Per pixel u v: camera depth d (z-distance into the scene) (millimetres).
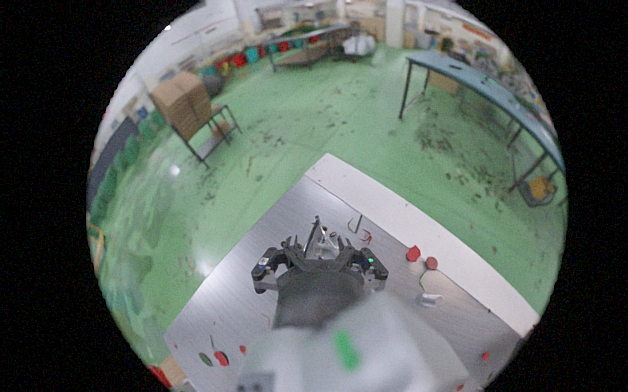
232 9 5138
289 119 1891
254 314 266
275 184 1455
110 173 2202
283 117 1930
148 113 5338
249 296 283
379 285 157
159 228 1397
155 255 1241
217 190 1512
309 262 161
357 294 105
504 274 843
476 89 820
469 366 153
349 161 1488
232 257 322
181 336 231
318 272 118
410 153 1478
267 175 1512
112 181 2197
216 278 302
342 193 363
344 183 374
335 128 1718
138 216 1556
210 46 6470
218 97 2798
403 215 327
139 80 3575
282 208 363
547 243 774
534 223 939
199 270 1151
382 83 2213
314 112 1905
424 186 1305
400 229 315
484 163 1361
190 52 5555
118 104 3024
